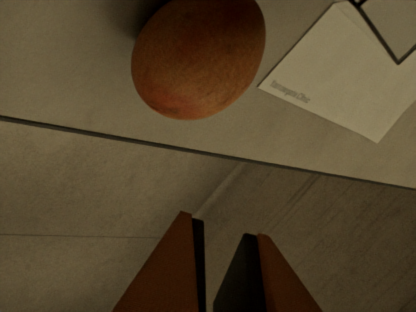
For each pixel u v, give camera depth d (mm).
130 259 2634
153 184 2366
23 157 1919
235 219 2591
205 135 520
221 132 529
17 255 2221
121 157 2163
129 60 420
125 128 462
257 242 105
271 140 578
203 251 99
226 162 2527
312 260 2412
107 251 2504
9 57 368
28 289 2393
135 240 2557
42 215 2147
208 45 367
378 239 2294
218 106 384
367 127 656
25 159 1929
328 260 2380
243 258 102
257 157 585
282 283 96
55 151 1974
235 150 558
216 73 370
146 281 86
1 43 359
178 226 100
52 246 2293
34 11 356
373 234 2305
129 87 436
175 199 2511
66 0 363
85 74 408
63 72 397
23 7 351
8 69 373
